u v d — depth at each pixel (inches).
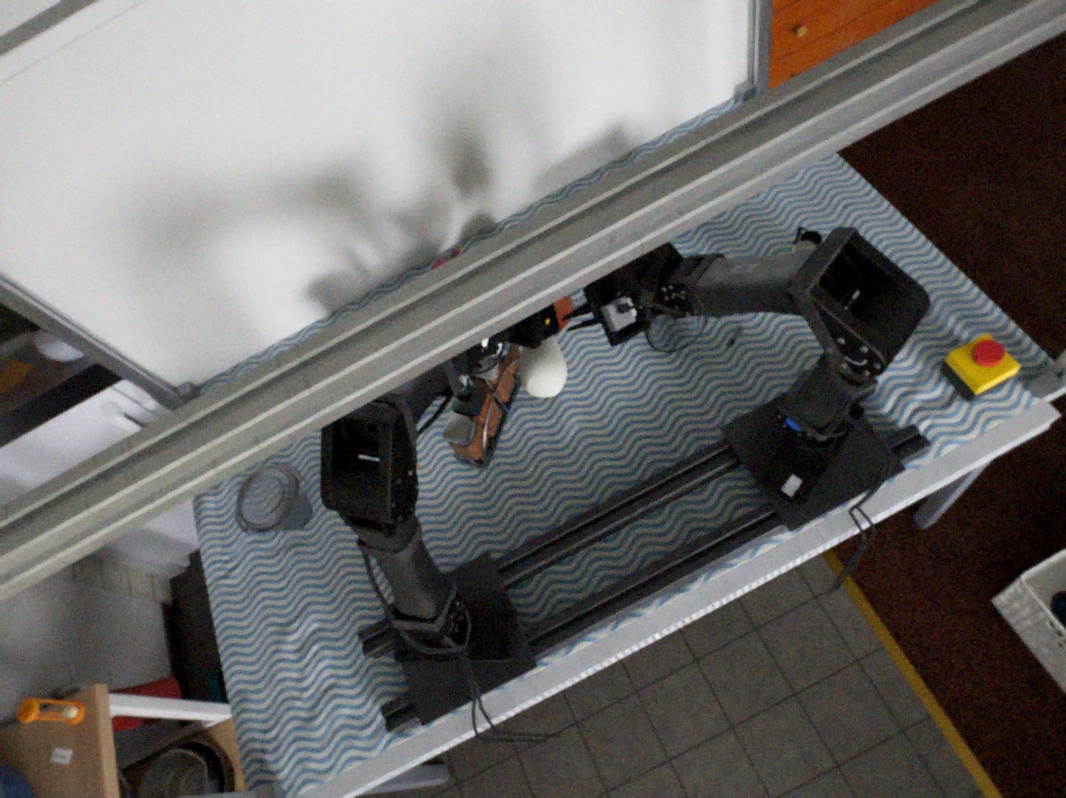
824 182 49.87
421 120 45.86
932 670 60.66
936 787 56.84
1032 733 56.76
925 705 59.56
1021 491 65.20
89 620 69.24
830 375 29.48
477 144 49.23
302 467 50.27
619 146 54.97
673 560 39.20
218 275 48.82
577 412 46.66
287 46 38.60
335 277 53.51
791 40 82.55
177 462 12.21
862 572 65.67
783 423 36.88
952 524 65.50
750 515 39.22
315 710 42.11
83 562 72.50
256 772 41.31
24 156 37.24
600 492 43.75
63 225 41.22
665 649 67.09
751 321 46.40
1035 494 64.77
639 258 35.23
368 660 42.68
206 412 12.58
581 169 55.24
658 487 41.59
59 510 12.39
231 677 44.43
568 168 54.59
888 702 60.44
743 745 61.82
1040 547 62.71
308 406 12.46
